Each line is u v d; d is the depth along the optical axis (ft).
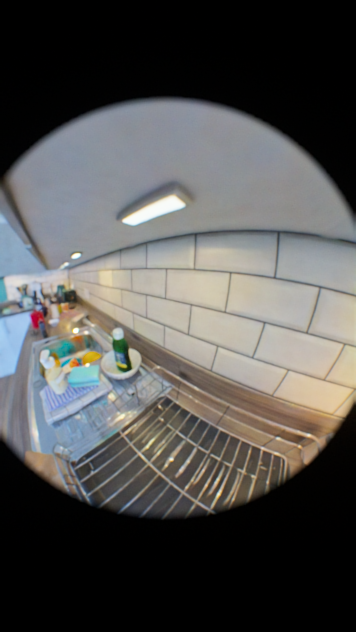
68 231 0.711
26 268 3.563
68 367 1.702
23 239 0.520
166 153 0.197
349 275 0.298
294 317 0.599
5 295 3.491
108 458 0.522
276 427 0.660
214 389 1.110
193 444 0.626
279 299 0.655
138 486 0.365
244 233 0.714
